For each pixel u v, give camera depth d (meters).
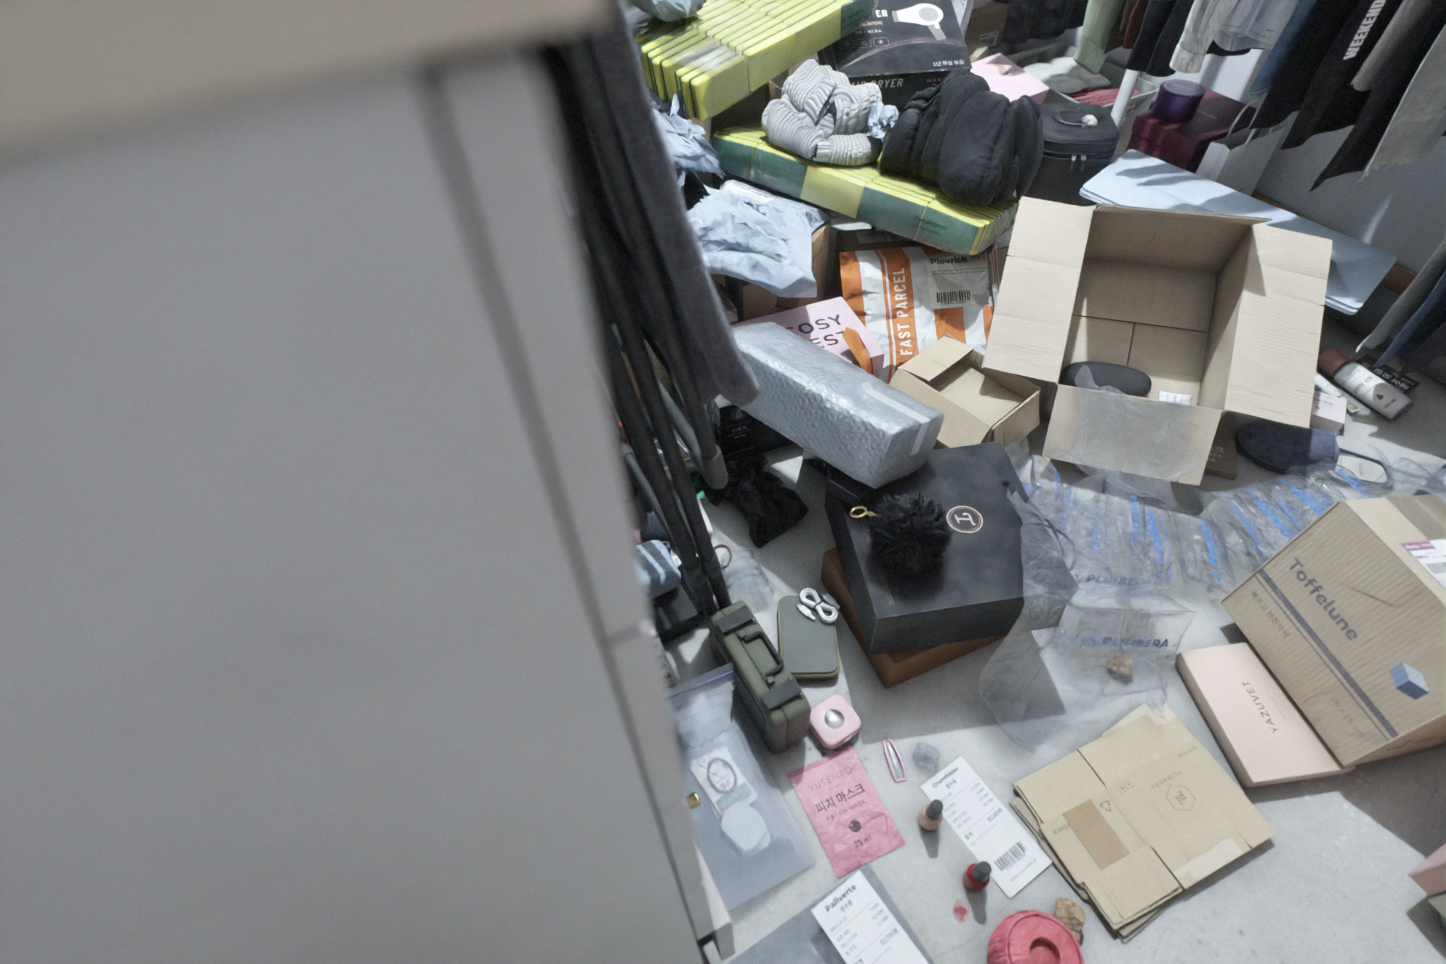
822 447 1.151
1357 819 1.035
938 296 1.572
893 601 1.053
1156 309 1.539
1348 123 1.365
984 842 1.028
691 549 1.026
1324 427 1.494
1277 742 1.071
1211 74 1.952
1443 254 1.267
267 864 0.266
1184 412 1.320
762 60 1.558
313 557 0.181
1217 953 0.939
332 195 0.128
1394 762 1.082
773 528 1.361
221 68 0.107
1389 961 0.929
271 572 0.178
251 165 0.120
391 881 0.322
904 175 1.587
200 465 0.151
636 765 0.360
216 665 0.190
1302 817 1.038
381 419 0.163
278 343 0.141
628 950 0.617
